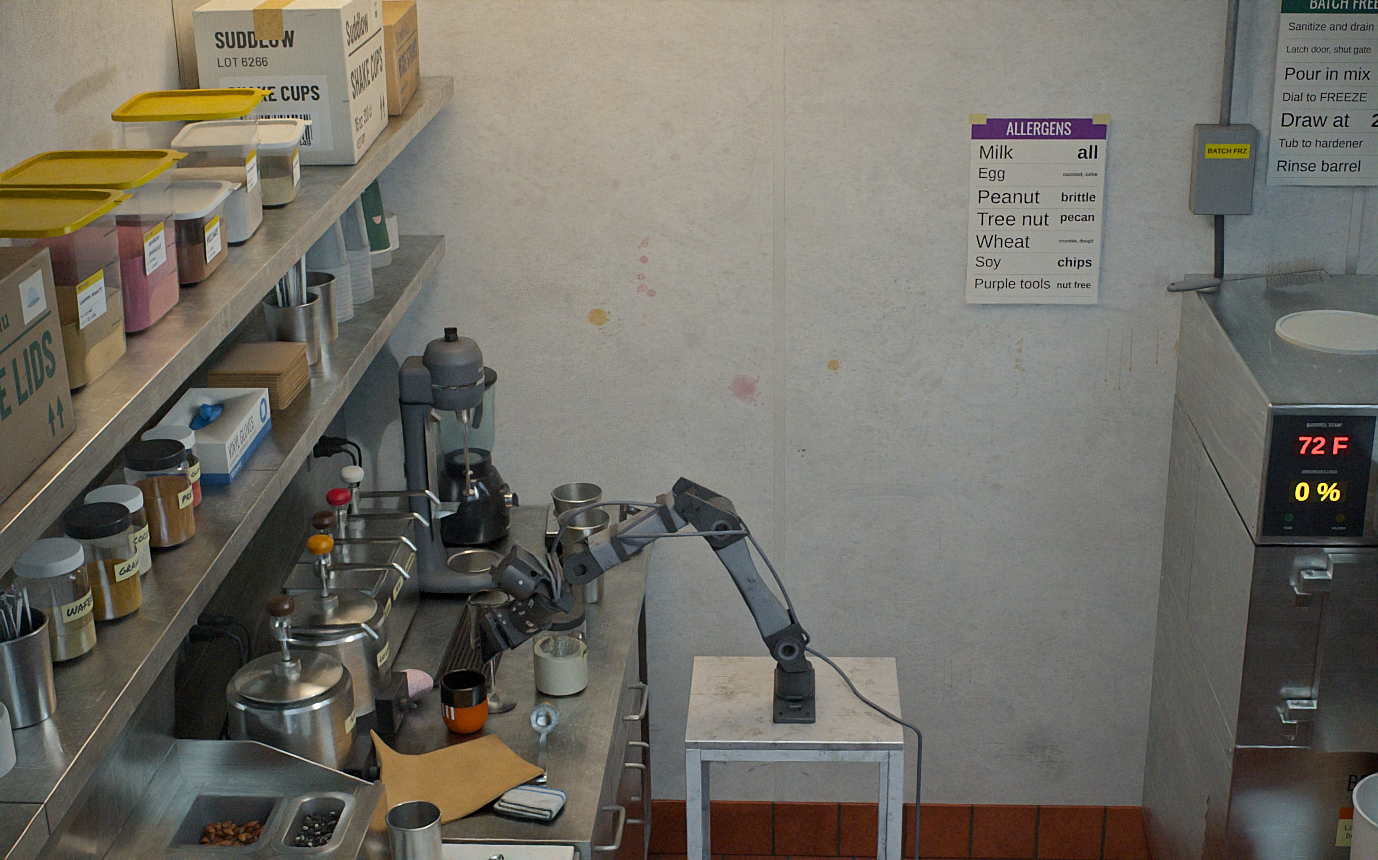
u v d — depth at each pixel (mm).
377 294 3640
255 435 2877
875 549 4299
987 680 4403
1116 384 4121
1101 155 3930
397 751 3300
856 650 4395
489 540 4105
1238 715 3469
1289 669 3428
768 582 4345
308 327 3223
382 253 3918
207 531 2590
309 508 3952
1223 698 3593
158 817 2905
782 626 3318
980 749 4470
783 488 4256
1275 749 3490
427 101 3664
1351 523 3317
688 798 3308
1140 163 3942
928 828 4548
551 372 4191
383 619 3309
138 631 2309
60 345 1950
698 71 3929
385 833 2999
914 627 4364
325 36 3073
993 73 3893
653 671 4447
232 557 2576
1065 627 4341
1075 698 4406
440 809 2939
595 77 3946
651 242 4069
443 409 3762
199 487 2664
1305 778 3508
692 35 3902
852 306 4094
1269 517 3322
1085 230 3990
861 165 3980
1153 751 4330
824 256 4057
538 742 3321
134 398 2087
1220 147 3848
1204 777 3761
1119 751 4450
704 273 4087
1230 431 3548
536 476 4284
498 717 3407
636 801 3826
